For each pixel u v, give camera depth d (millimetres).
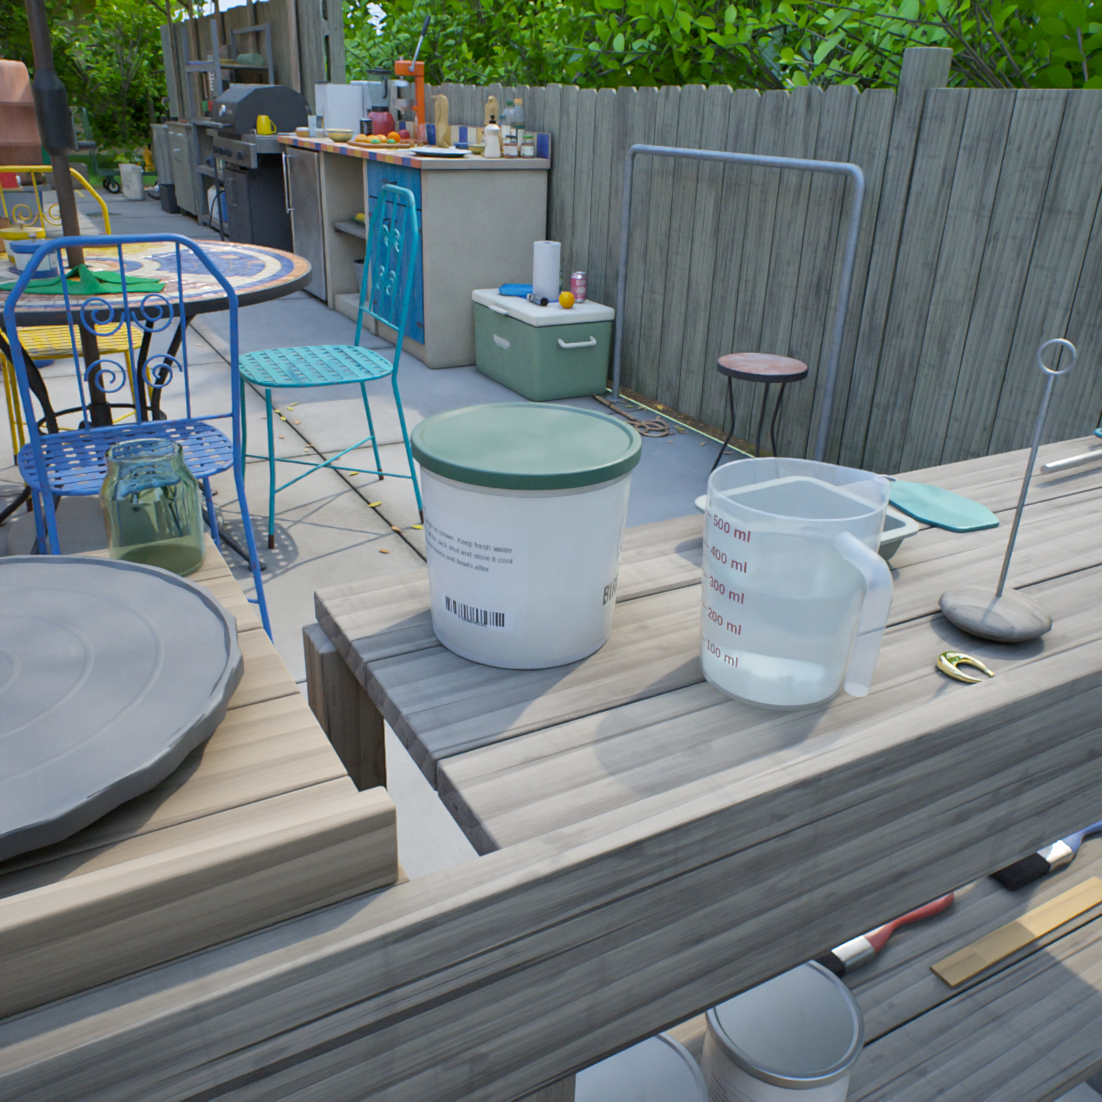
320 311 5648
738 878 425
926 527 758
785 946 465
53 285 2123
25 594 500
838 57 5812
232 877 321
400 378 4364
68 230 2330
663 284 3856
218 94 7601
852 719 515
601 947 397
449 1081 382
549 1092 458
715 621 521
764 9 6431
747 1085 668
